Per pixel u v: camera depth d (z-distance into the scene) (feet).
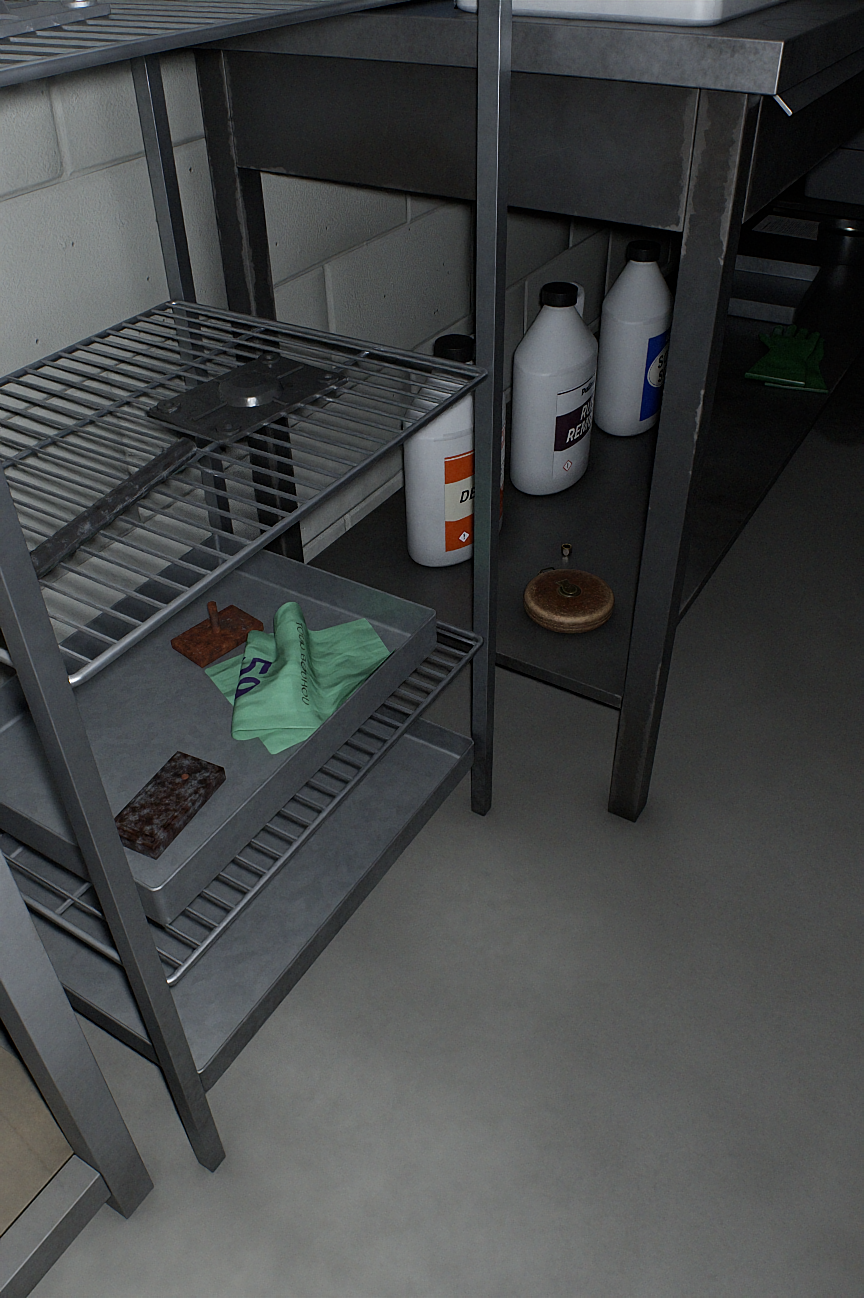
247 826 2.948
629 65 2.576
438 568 4.680
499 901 4.004
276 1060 3.489
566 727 4.780
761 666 5.100
